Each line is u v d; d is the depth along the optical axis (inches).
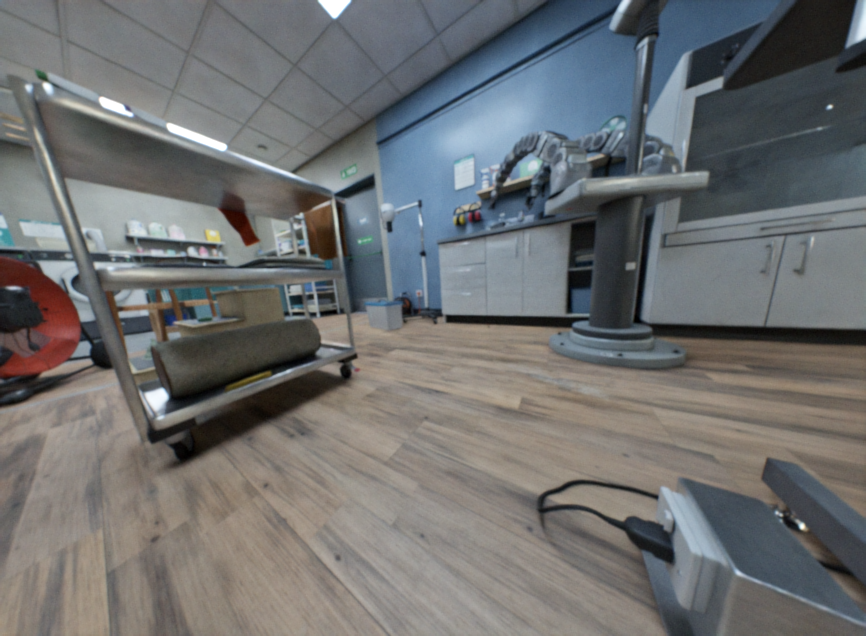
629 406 26.58
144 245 142.22
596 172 68.63
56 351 51.89
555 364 40.53
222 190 29.52
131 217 137.50
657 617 10.43
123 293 117.60
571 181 39.20
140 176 24.92
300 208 37.79
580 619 10.53
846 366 32.33
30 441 28.22
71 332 54.54
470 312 81.48
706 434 21.37
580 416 25.38
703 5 52.66
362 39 73.77
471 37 75.53
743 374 32.15
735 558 8.19
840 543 10.67
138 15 63.53
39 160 15.63
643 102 35.16
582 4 63.14
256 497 18.11
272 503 17.49
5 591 13.16
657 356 36.52
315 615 11.28
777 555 8.19
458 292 82.47
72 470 22.62
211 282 25.03
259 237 194.70
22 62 73.36
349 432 25.48
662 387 30.24
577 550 13.16
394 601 11.58
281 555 13.97
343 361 38.10
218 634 10.87
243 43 72.45
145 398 24.68
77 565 14.22
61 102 15.65
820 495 11.95
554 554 13.05
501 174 64.67
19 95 14.91
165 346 24.57
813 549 12.44
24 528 16.91
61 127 17.44
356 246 140.56
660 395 28.39
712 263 44.92
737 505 9.96
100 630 11.29
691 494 10.59
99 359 55.51
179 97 90.01
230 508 17.33
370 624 10.85
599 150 48.66
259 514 16.69
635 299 56.87
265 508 17.13
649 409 25.75
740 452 19.09
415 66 84.19
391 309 82.04
